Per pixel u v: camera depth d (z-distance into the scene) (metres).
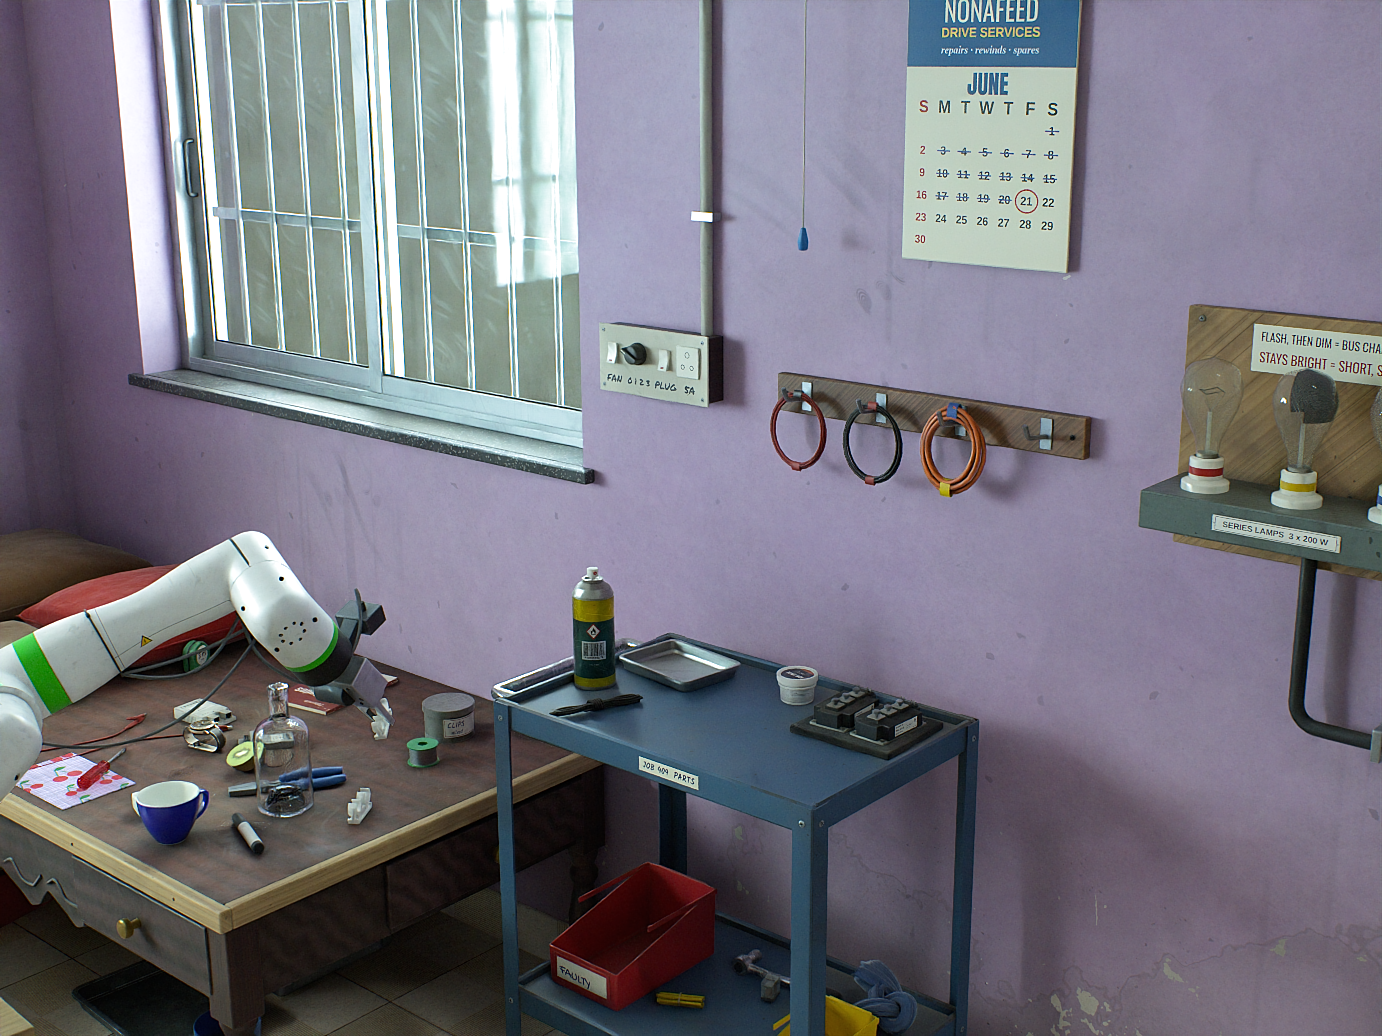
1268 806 2.353
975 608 2.601
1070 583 2.485
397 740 3.189
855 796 2.332
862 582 2.732
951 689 2.661
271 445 3.704
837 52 2.559
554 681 2.713
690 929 2.802
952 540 2.603
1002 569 2.555
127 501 4.138
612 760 2.492
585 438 3.073
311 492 3.644
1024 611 2.545
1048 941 2.639
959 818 2.610
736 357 2.806
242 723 3.273
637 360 2.859
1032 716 2.574
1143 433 2.361
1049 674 2.539
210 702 3.320
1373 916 2.287
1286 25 2.123
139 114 3.857
